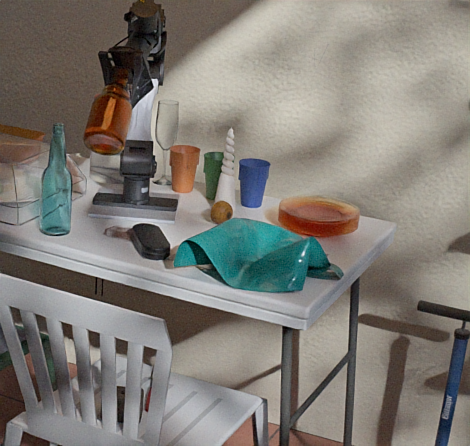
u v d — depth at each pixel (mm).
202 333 3137
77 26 3133
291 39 2831
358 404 2942
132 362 1949
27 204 2466
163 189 2782
